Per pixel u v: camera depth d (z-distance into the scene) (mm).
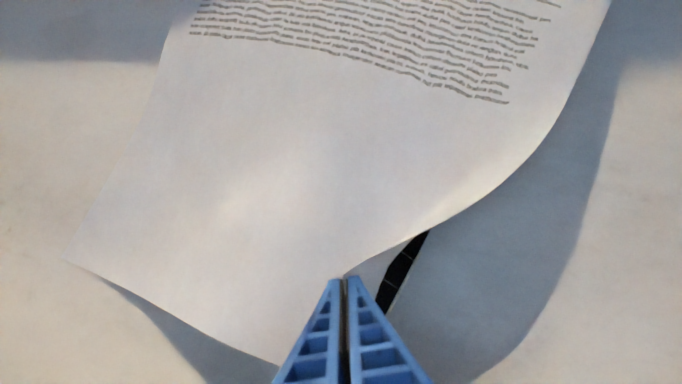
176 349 252
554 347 227
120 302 266
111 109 312
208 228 238
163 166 283
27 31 346
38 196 297
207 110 278
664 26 276
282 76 255
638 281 232
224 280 217
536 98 220
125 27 334
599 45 278
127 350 256
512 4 248
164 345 254
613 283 233
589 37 233
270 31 271
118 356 255
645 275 232
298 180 224
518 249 245
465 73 236
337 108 236
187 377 246
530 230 247
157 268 252
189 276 232
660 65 268
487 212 254
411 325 240
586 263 238
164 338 255
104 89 318
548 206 250
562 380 222
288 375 132
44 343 264
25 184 301
